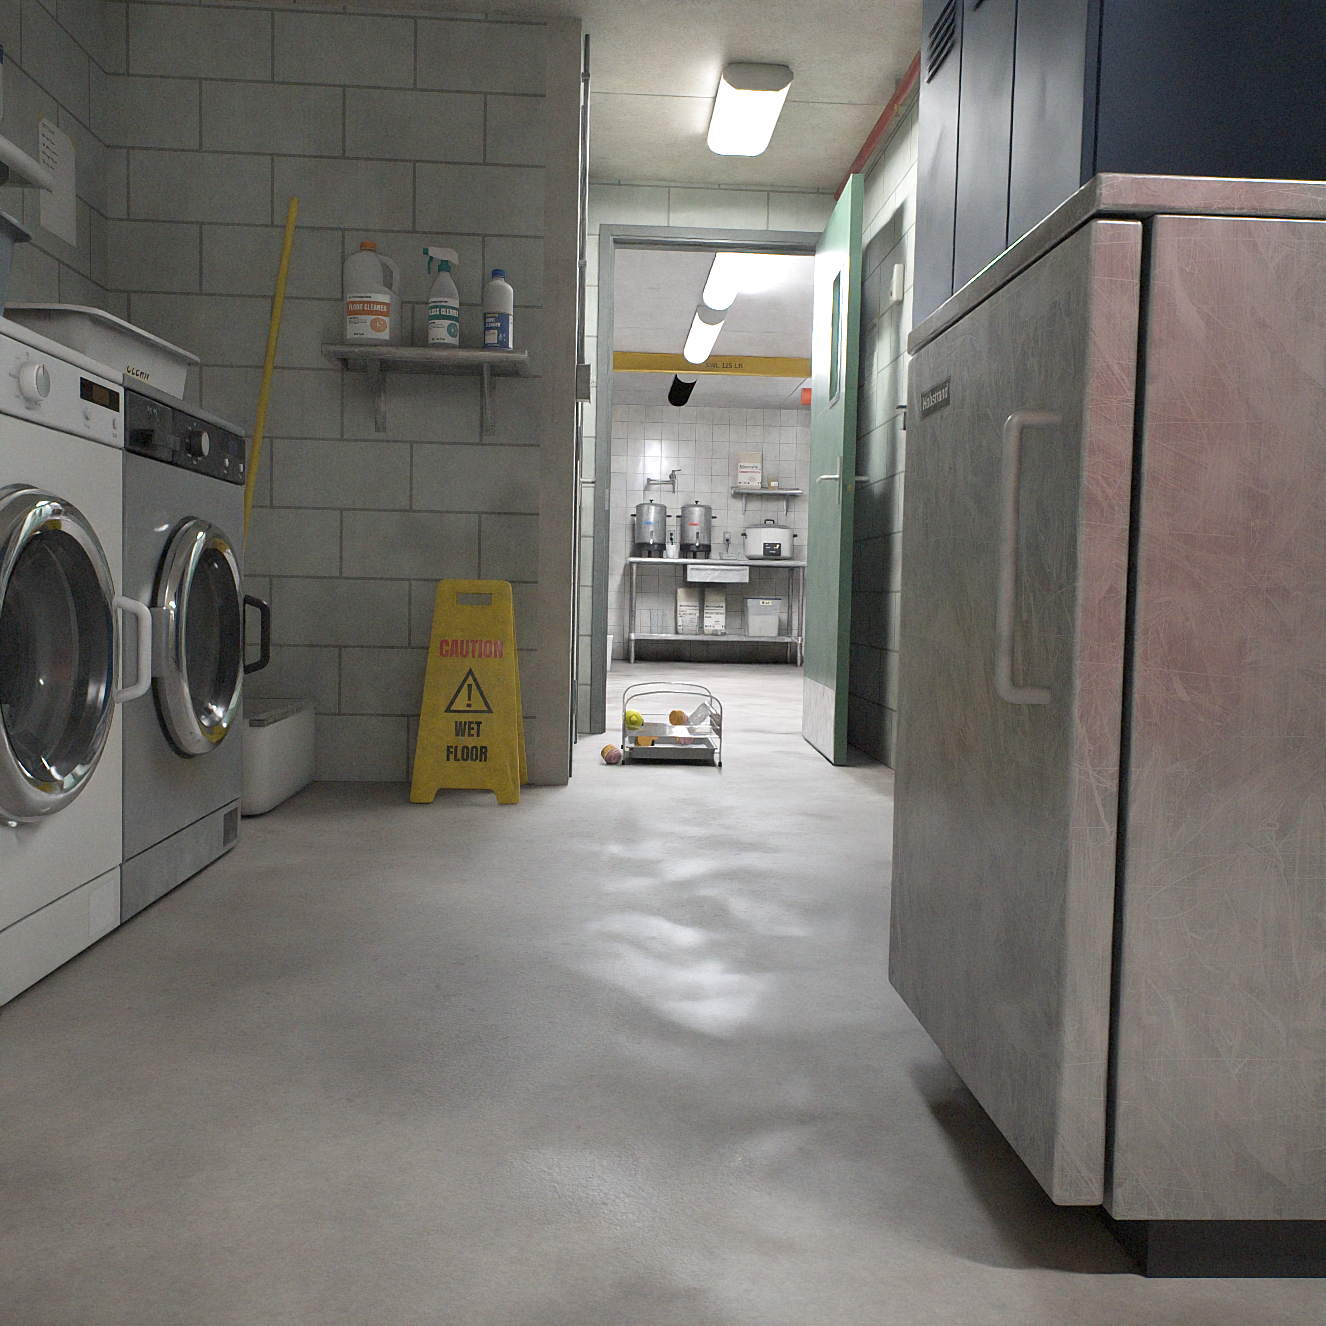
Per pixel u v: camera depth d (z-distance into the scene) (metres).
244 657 2.582
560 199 3.687
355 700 3.729
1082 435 1.033
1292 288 1.030
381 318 3.467
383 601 3.718
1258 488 1.037
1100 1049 1.057
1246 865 1.053
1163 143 1.678
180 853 2.359
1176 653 1.040
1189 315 1.026
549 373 3.711
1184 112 1.677
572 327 3.708
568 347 3.710
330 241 3.656
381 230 3.663
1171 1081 1.059
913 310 2.567
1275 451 1.036
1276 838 1.053
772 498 11.123
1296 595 1.043
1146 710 1.041
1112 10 1.665
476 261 3.683
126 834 2.082
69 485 1.833
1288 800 1.052
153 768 2.201
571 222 3.692
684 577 10.779
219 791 2.587
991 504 1.267
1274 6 1.677
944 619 1.430
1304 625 1.045
